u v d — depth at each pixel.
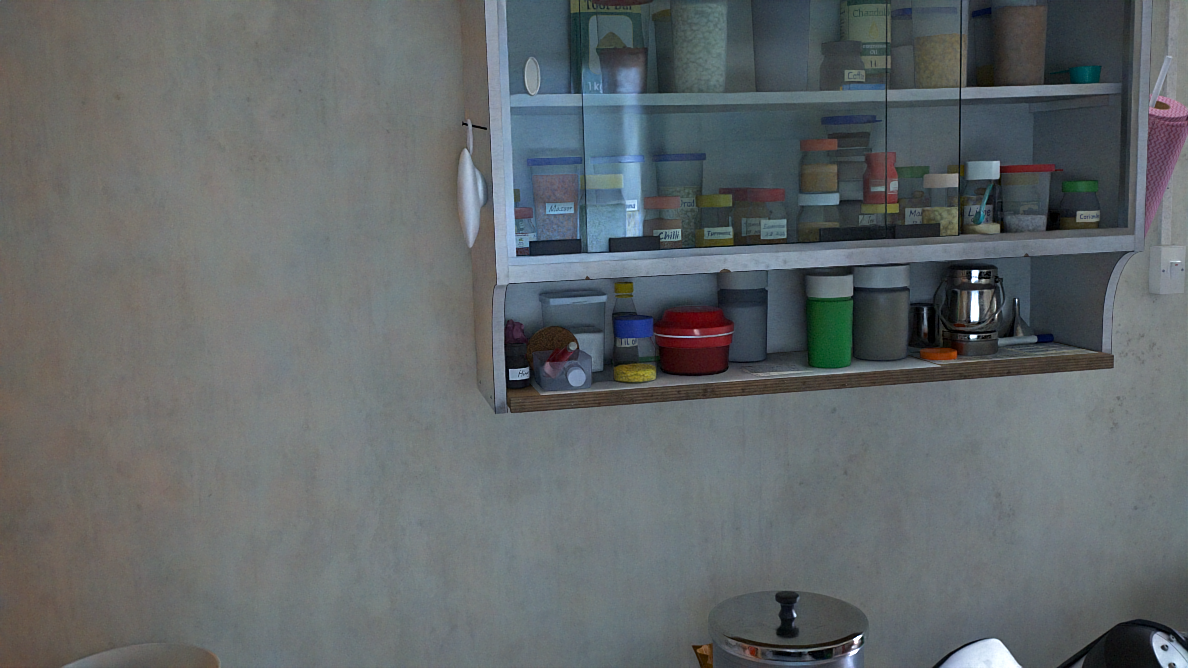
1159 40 2.294
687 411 2.191
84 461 1.979
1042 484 2.369
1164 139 1.996
